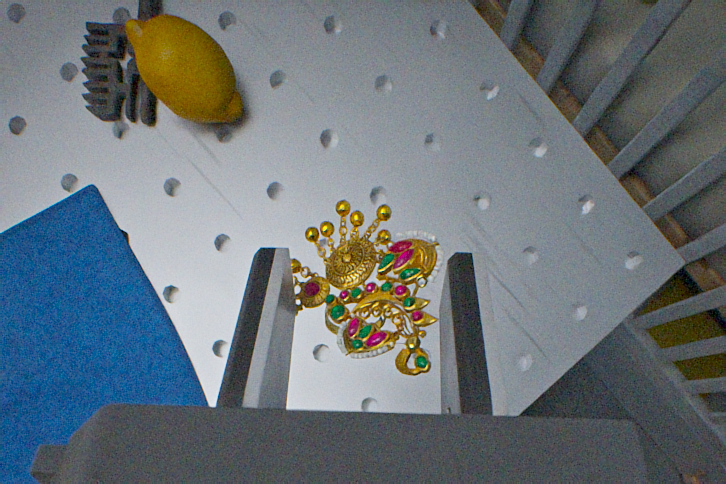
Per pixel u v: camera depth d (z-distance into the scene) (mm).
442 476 88
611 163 648
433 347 390
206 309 389
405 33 371
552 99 684
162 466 89
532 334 388
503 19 651
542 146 383
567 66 628
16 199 383
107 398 393
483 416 93
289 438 91
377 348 139
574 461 89
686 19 561
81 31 373
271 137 378
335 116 376
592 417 1136
